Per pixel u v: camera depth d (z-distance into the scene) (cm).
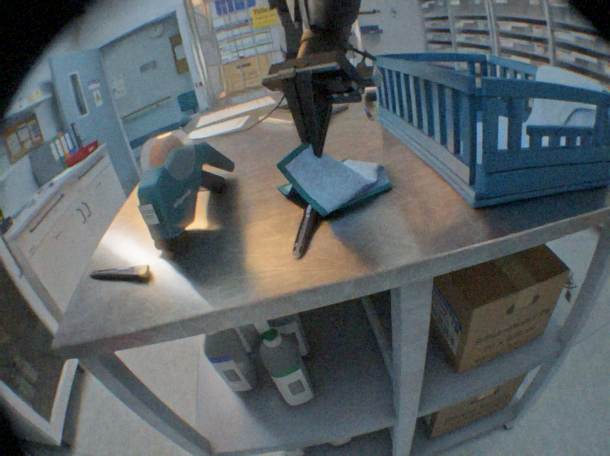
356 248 33.9
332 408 62.5
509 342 61.1
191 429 53.4
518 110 28.3
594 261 46.7
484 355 61.3
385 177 43.6
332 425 59.5
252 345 78.5
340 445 92.1
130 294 34.4
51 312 132.5
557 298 56.3
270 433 59.6
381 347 69.0
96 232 187.5
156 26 353.7
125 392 38.5
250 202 46.1
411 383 48.9
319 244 35.4
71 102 191.0
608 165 34.0
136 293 34.3
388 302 82.4
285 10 51.6
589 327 115.8
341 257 33.2
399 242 33.5
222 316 30.5
